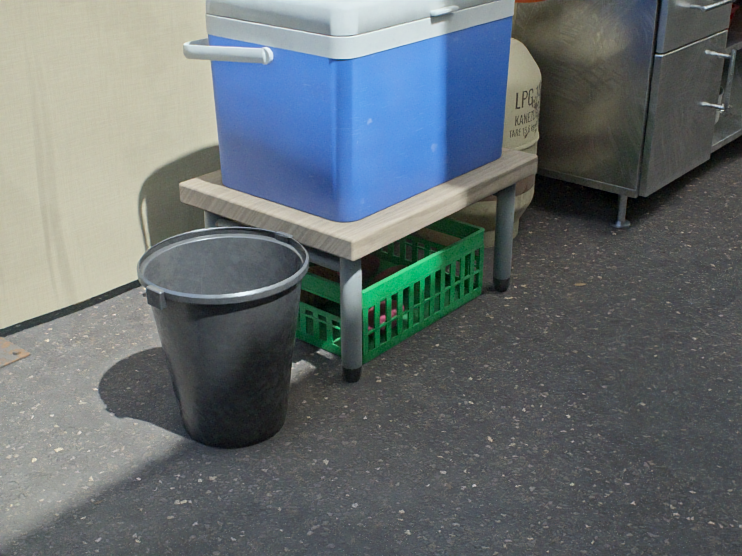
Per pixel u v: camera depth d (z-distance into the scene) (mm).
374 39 1628
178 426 1704
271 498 1526
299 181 1754
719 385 1815
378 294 1861
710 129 2591
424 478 1570
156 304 1502
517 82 2213
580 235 2451
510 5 1906
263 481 1564
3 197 1879
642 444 1651
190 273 1706
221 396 1583
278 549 1421
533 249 2375
